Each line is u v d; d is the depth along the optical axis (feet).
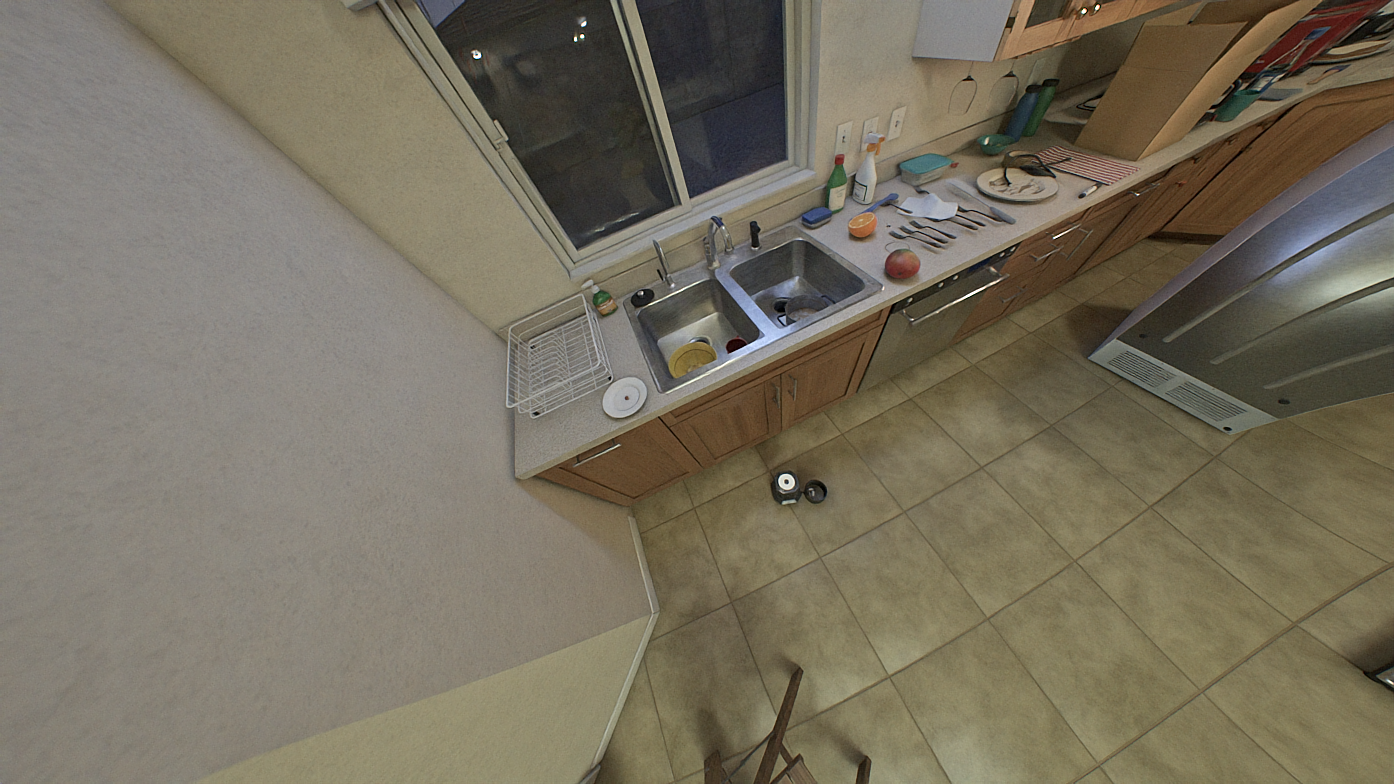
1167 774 2.364
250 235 1.594
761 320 3.245
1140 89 3.060
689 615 4.184
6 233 0.865
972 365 5.341
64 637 0.696
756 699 3.494
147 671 0.767
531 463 2.872
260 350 1.436
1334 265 2.436
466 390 2.850
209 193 1.459
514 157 2.768
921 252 3.304
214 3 1.450
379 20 1.762
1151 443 3.929
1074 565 3.450
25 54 1.063
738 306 3.514
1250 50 2.597
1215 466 3.556
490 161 2.688
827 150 3.717
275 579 1.123
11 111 0.976
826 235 3.881
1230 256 2.935
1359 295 2.409
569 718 2.653
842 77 3.127
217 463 1.115
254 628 1.001
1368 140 2.540
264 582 1.088
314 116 1.947
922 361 5.625
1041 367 4.993
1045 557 3.579
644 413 2.908
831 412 5.478
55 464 0.780
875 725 3.115
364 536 1.519
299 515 1.303
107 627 0.745
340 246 2.186
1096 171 3.416
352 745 1.112
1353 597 2.651
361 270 2.288
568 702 2.592
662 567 4.635
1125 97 3.200
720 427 4.067
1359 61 3.554
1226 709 2.474
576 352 3.673
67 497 0.775
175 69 1.498
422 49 2.019
